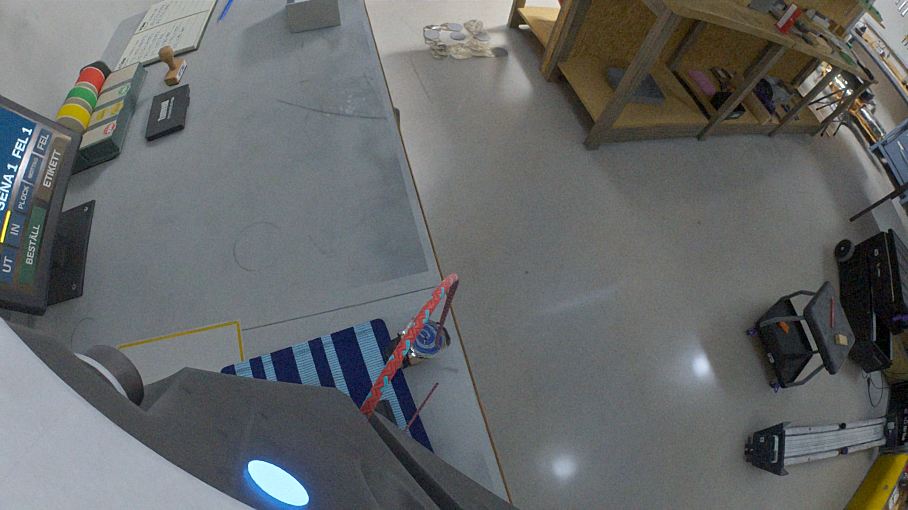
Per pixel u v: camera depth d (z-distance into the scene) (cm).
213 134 45.9
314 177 44.7
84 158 39.4
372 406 7.2
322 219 42.6
